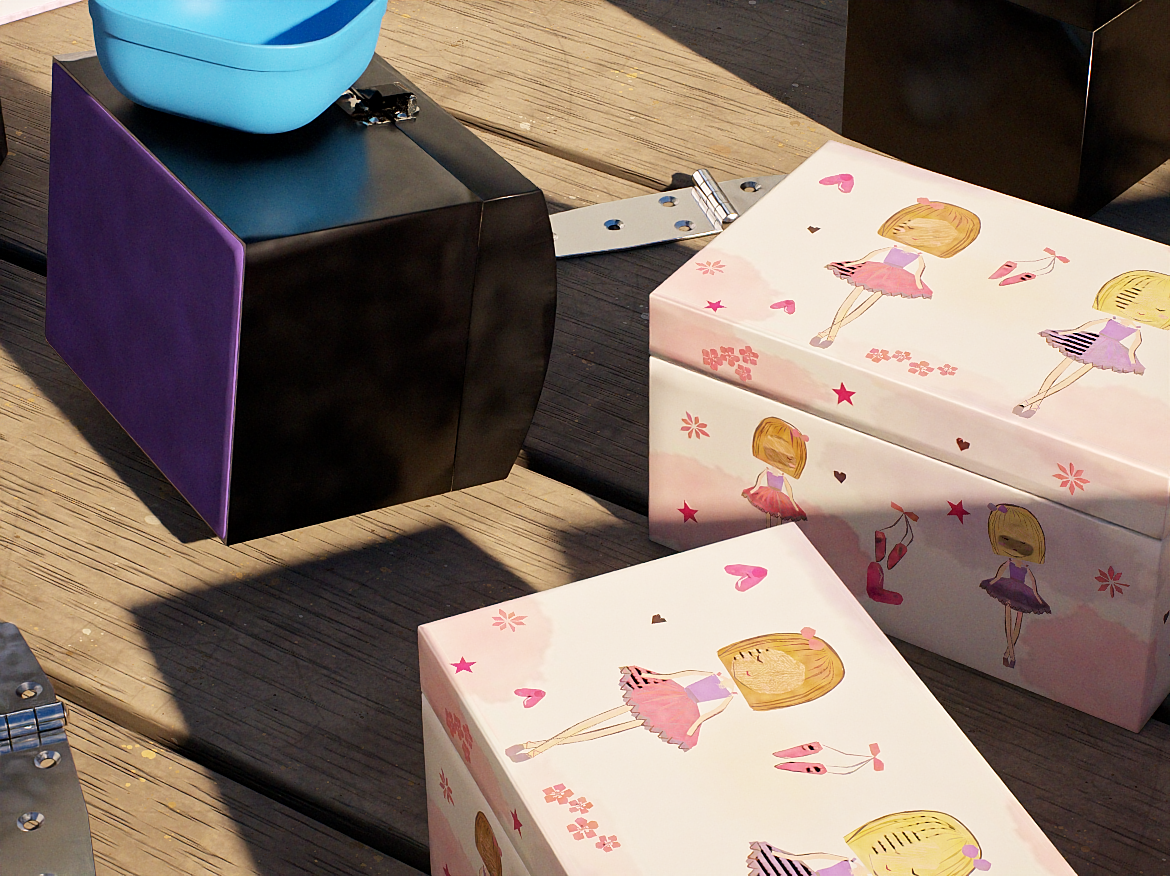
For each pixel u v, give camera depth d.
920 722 0.876
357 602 1.099
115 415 1.158
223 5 1.161
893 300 1.056
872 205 1.107
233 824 1.005
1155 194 1.320
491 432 1.140
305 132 1.110
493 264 1.098
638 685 0.891
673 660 0.900
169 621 1.091
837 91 1.397
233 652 1.077
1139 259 1.075
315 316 1.064
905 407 1.020
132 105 1.113
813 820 0.843
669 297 1.059
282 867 0.988
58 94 1.143
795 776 0.858
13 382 1.215
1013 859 0.830
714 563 0.937
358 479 1.115
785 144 1.359
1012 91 1.284
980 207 1.105
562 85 1.405
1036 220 1.097
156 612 1.095
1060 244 1.084
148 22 1.068
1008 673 1.055
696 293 1.061
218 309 1.060
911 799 0.850
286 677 1.065
